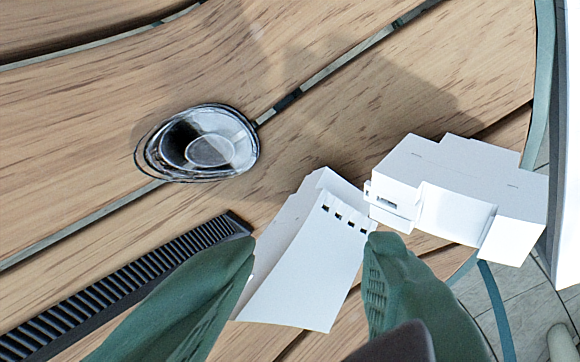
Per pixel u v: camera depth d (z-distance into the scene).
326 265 0.111
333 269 0.112
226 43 0.149
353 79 0.173
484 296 1.242
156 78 0.145
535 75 0.199
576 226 0.247
